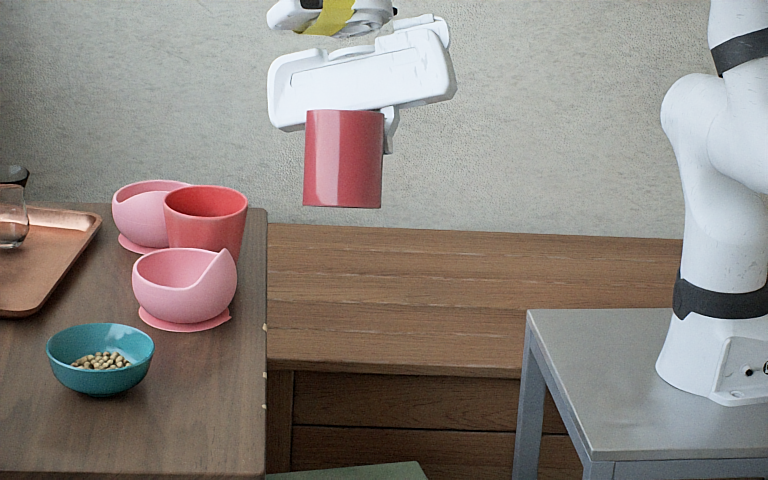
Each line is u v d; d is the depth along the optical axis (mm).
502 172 3291
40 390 2167
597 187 3307
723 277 2476
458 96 3236
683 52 3217
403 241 3237
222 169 3275
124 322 2335
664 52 3216
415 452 2926
